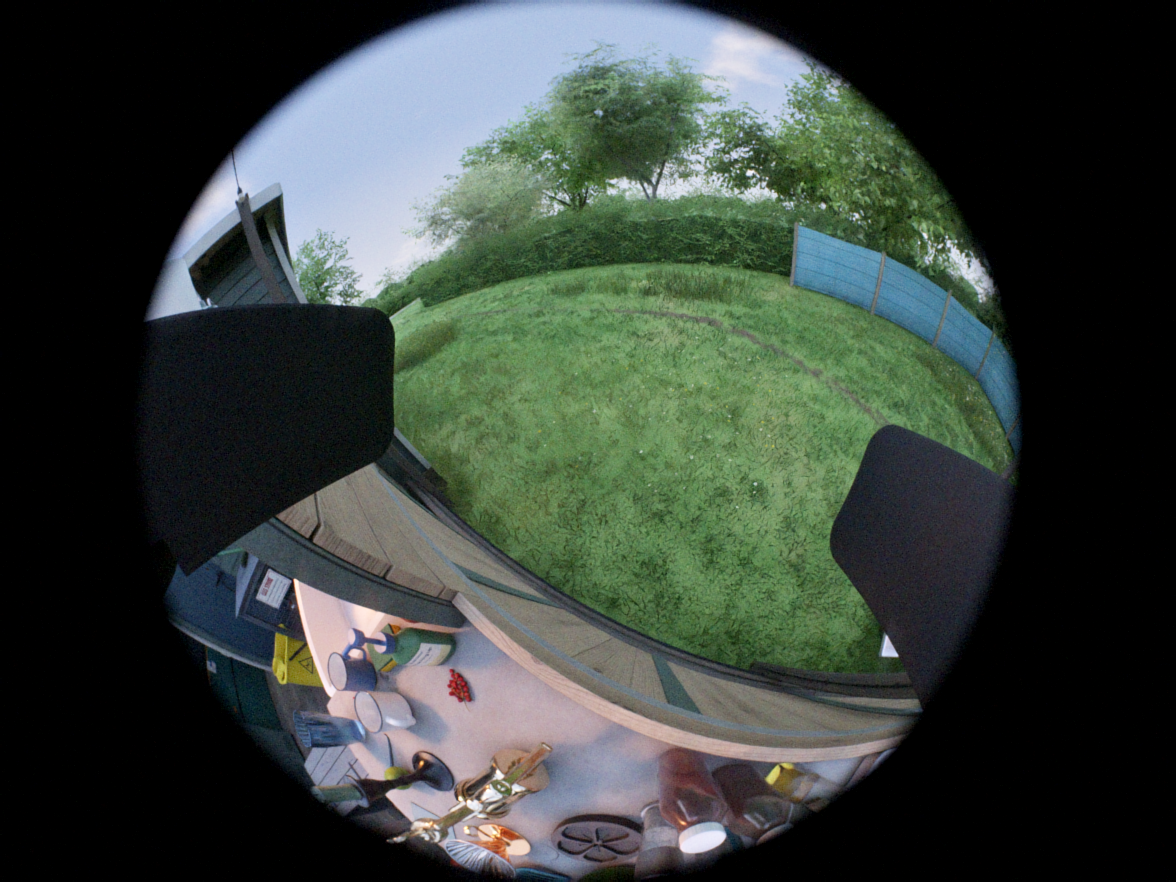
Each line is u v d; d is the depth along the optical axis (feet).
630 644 2.639
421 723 0.598
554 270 26.994
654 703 0.667
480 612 0.918
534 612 1.746
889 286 6.148
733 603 3.459
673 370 8.285
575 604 3.483
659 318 11.476
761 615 3.139
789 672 1.500
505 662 0.900
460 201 26.648
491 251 28.706
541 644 0.962
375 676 0.774
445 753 0.467
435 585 0.879
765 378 7.064
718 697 0.998
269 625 1.401
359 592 0.564
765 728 0.387
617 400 7.944
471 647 0.967
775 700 0.965
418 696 0.732
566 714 0.677
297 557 0.375
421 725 0.587
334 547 0.497
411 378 14.765
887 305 7.192
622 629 3.052
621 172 24.237
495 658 0.918
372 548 0.667
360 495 1.066
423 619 0.827
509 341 13.667
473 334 16.405
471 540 4.312
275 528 0.320
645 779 0.340
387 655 0.837
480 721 0.654
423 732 0.552
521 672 0.856
